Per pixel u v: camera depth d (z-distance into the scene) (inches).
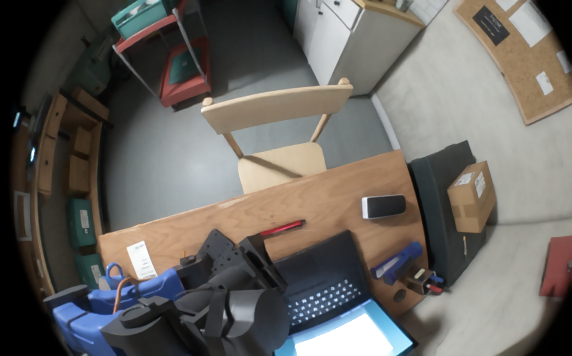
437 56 24.54
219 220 15.25
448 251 15.88
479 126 21.28
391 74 42.07
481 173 14.02
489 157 20.44
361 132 52.73
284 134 48.69
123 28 10.90
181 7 16.82
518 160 12.92
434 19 18.96
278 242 15.72
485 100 17.63
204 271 10.16
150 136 42.09
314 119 51.01
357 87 49.74
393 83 42.97
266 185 27.50
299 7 41.56
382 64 38.72
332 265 15.40
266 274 8.28
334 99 16.57
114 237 12.05
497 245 14.50
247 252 8.88
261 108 15.03
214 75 49.31
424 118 36.81
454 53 19.78
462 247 16.44
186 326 3.04
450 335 7.75
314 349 10.33
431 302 15.20
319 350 10.10
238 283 6.71
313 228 16.46
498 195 18.95
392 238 17.46
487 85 15.70
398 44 30.18
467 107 22.86
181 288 8.05
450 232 16.40
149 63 46.52
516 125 11.85
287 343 11.56
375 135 53.43
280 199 16.52
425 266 17.45
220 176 43.87
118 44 13.32
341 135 51.34
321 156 29.78
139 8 10.24
